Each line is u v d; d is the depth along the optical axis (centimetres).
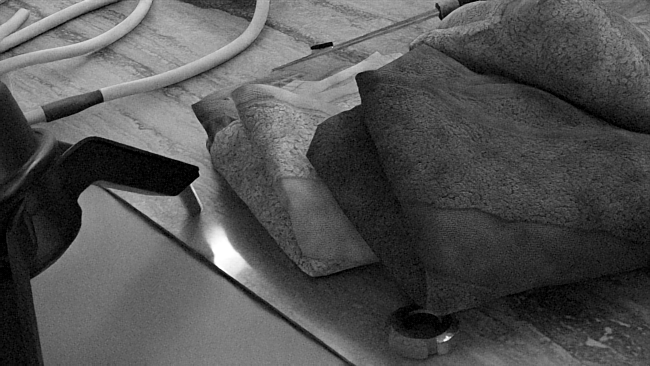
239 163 50.6
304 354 43.7
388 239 43.3
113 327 47.2
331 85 52.3
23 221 43.3
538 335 41.9
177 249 51.3
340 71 58.7
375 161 44.7
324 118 48.6
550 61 46.3
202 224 52.2
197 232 51.7
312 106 48.9
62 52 69.0
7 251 43.8
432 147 42.4
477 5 52.6
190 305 47.6
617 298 42.9
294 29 68.4
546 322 42.5
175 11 74.0
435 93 43.8
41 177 44.1
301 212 45.7
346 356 42.8
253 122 48.4
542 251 41.0
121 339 46.5
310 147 45.9
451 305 41.4
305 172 46.4
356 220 44.3
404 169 42.3
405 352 42.0
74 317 48.3
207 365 44.2
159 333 46.4
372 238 43.7
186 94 63.6
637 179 42.2
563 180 42.2
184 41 69.7
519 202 41.4
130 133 60.9
